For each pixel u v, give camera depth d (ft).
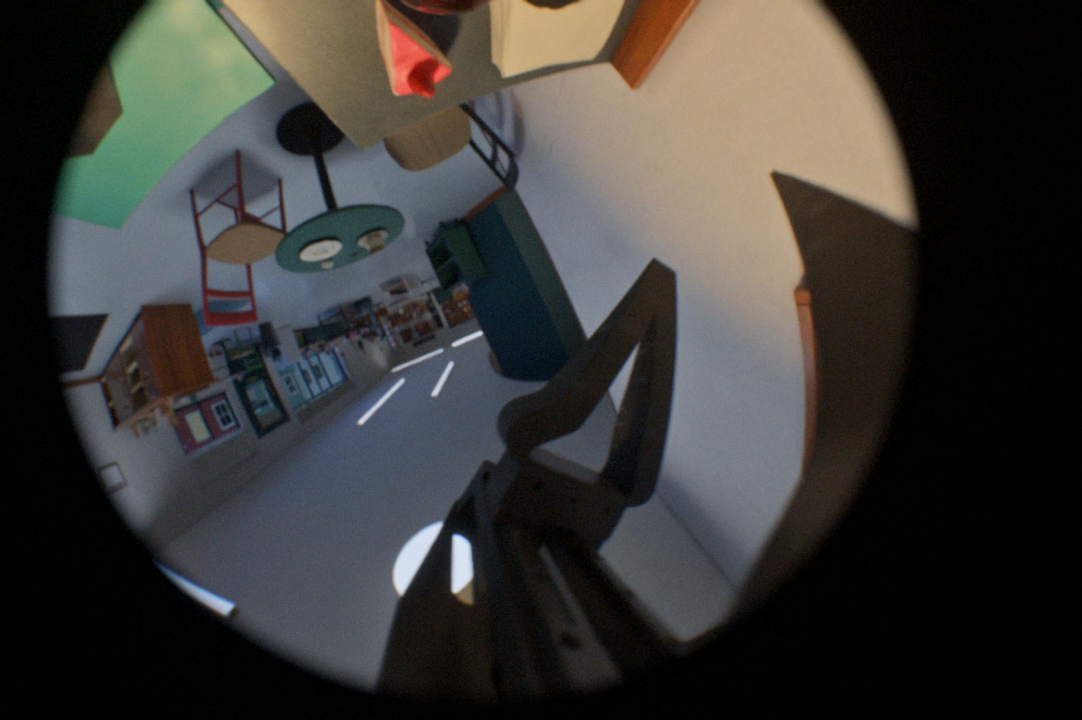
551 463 0.184
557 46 0.734
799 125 0.421
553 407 0.188
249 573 2.833
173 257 3.506
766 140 0.580
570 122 1.936
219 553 3.332
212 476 7.338
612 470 0.203
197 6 0.248
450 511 0.224
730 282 1.074
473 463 7.216
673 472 2.496
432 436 10.298
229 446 9.468
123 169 0.439
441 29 0.618
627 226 1.923
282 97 2.504
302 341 19.184
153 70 0.294
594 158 1.903
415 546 3.400
